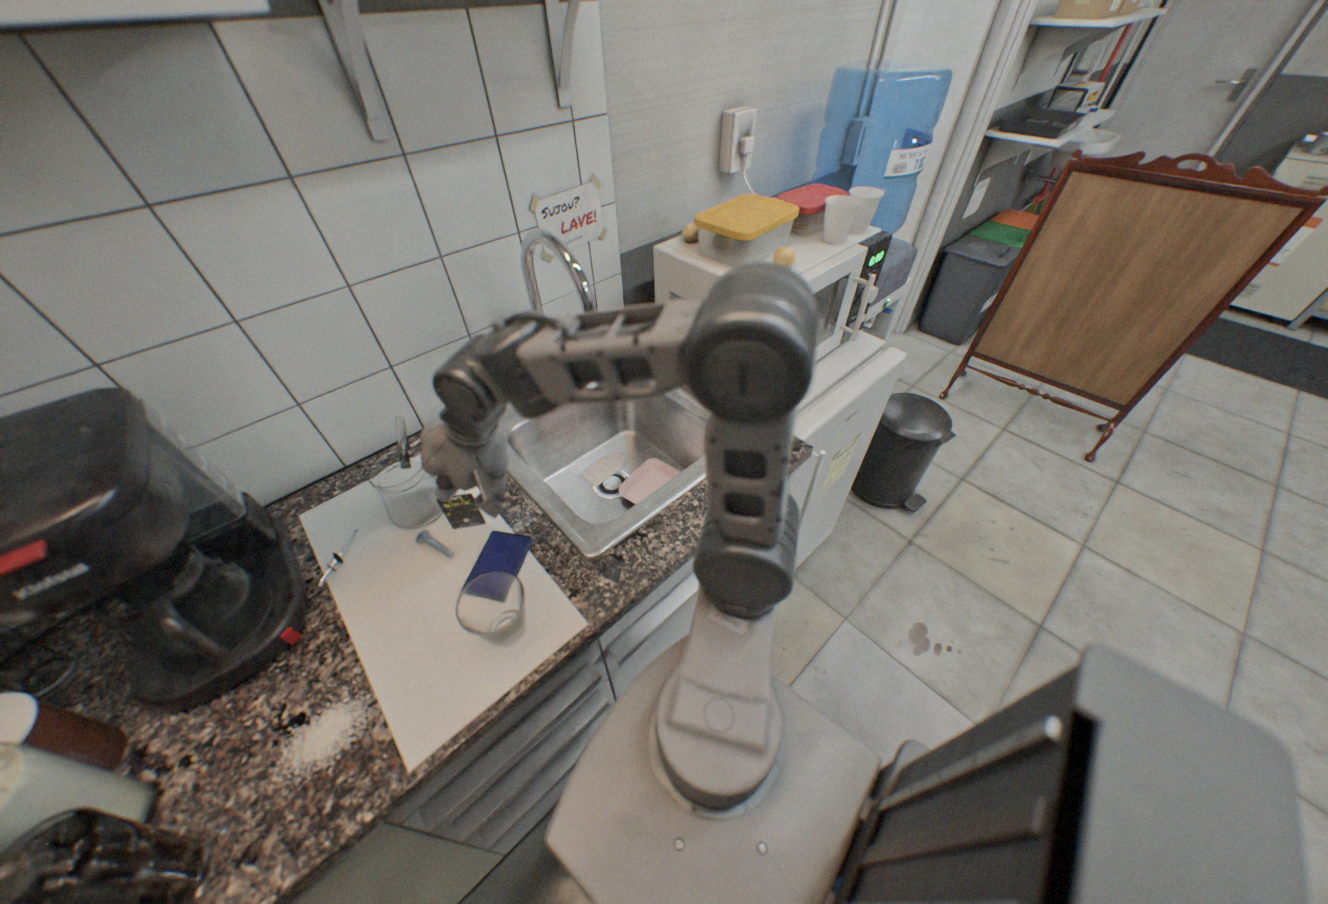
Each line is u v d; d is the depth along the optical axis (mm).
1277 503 1843
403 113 659
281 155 597
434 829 638
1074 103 2121
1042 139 1961
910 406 1660
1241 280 1545
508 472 851
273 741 557
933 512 1846
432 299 819
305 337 719
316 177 631
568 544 743
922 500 1834
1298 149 2478
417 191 722
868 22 1215
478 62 689
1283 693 1366
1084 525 1788
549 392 412
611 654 840
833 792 507
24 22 284
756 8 967
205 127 542
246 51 534
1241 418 2189
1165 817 219
